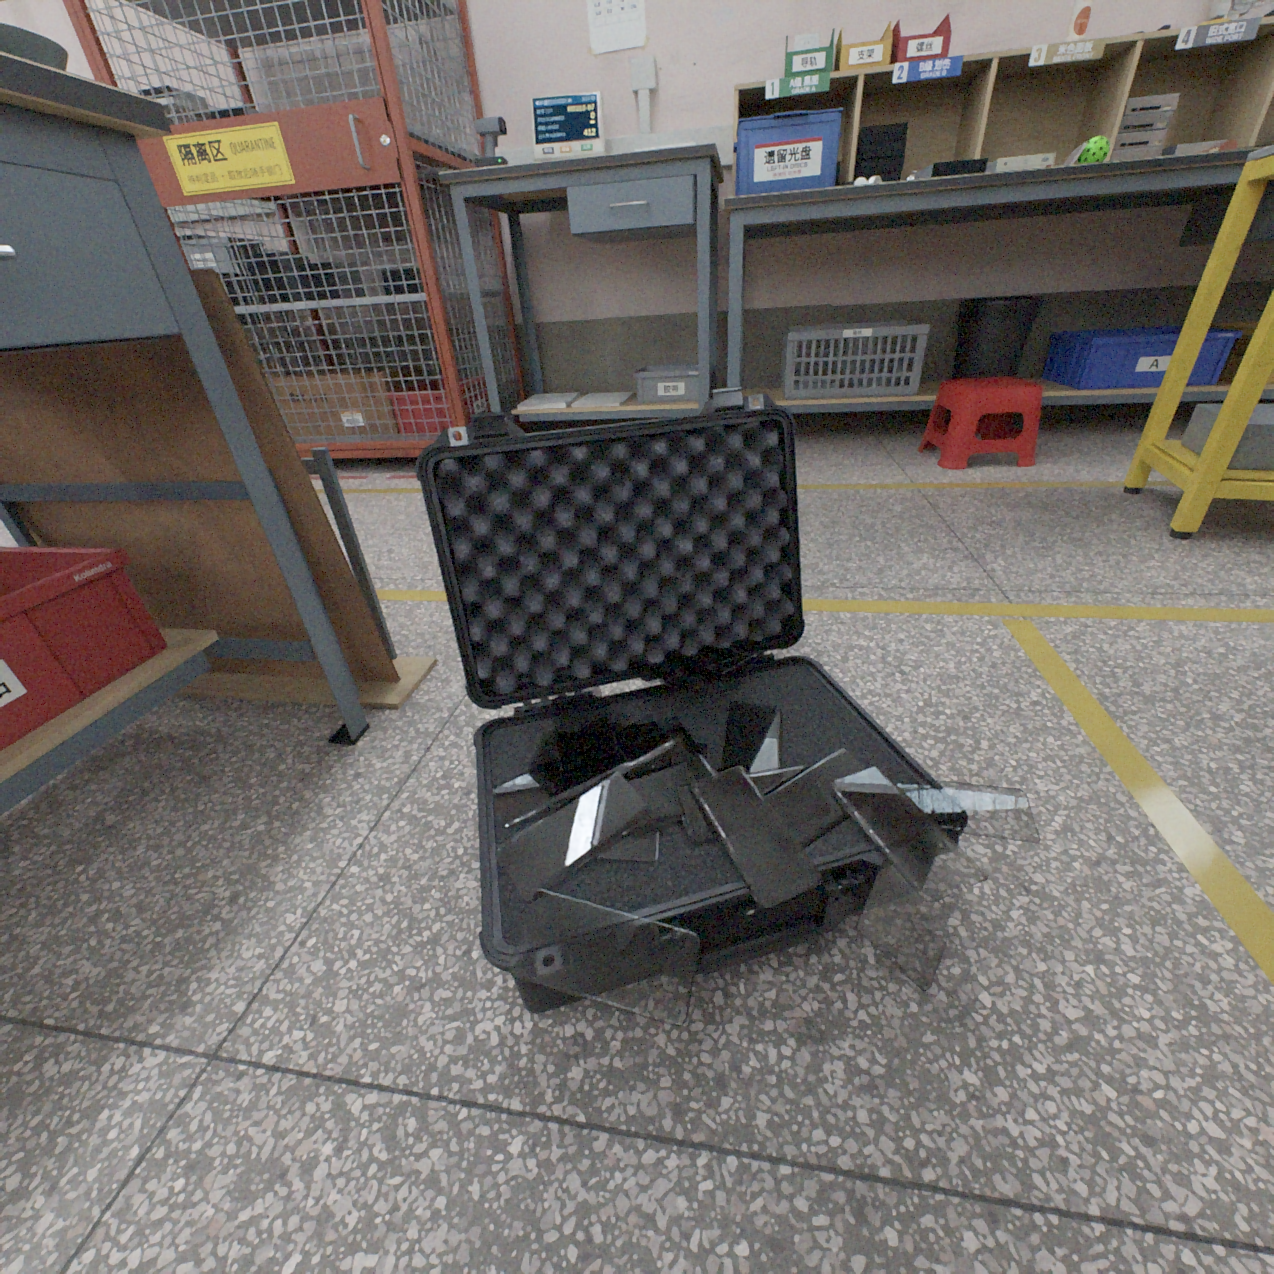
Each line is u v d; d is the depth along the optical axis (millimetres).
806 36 1983
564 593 722
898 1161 434
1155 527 1427
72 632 697
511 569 713
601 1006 540
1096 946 561
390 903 647
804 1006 530
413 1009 548
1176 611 1081
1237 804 696
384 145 1754
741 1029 517
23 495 859
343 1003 556
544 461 668
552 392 2788
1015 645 1017
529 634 725
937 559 1341
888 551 1396
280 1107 486
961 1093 467
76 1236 424
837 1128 453
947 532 1477
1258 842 650
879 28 1982
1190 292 2210
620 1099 477
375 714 952
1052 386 2174
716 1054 501
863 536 1487
